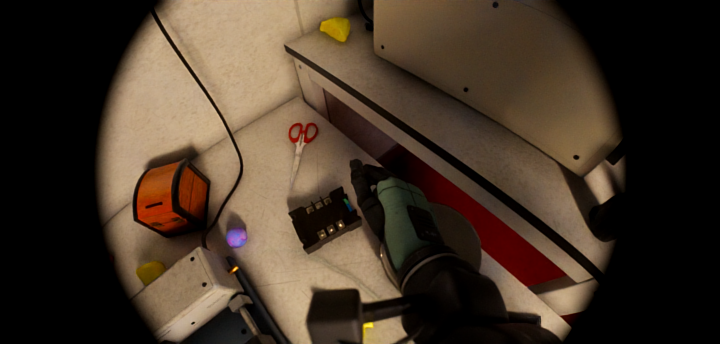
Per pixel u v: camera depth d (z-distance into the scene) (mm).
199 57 406
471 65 301
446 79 347
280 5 448
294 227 388
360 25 538
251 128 569
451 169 339
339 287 363
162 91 395
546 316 317
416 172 1359
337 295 116
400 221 211
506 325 119
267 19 449
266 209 445
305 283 368
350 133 793
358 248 397
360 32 517
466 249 319
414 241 196
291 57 547
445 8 277
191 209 397
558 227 250
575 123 238
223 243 409
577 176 286
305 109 598
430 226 218
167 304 257
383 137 982
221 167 506
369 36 504
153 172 390
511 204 281
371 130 877
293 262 388
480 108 333
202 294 266
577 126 238
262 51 488
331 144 529
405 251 193
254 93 540
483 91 311
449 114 357
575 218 254
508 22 232
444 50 318
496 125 342
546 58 224
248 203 453
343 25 477
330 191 461
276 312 345
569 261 256
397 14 338
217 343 296
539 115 268
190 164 421
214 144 548
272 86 562
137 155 426
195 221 395
